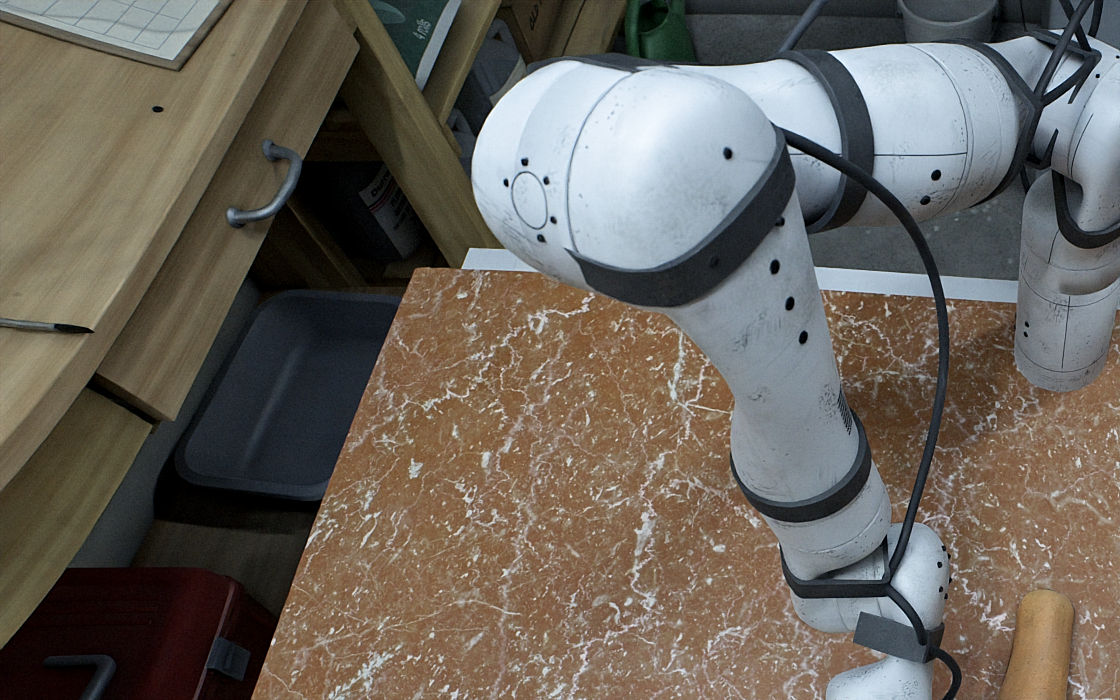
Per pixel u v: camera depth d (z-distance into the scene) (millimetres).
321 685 804
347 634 825
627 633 831
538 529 871
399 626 829
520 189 354
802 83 463
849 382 945
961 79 513
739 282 379
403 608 836
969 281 1005
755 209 366
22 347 799
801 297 418
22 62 932
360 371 1525
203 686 1152
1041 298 834
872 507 549
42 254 841
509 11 1897
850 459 513
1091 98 661
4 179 873
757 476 492
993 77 539
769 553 865
